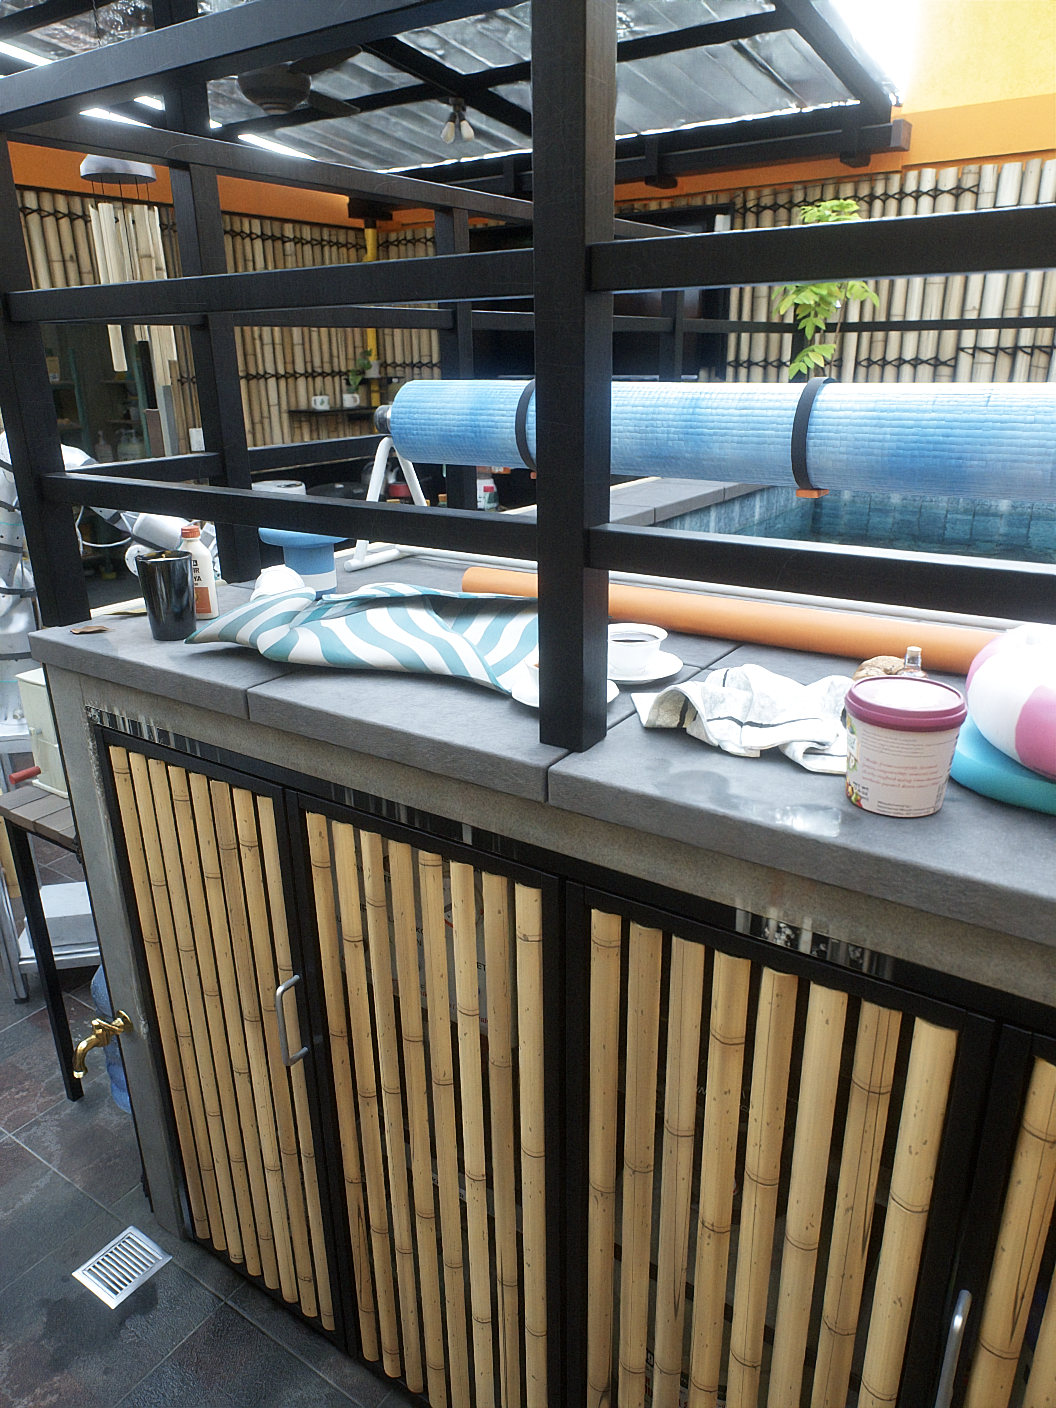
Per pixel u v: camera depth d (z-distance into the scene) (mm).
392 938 1504
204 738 1474
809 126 4858
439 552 2093
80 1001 2858
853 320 5168
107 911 1819
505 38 4293
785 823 943
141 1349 1853
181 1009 1782
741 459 1588
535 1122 1308
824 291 3895
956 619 1533
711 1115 1125
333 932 1449
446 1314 1748
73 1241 2082
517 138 5654
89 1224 2122
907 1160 994
